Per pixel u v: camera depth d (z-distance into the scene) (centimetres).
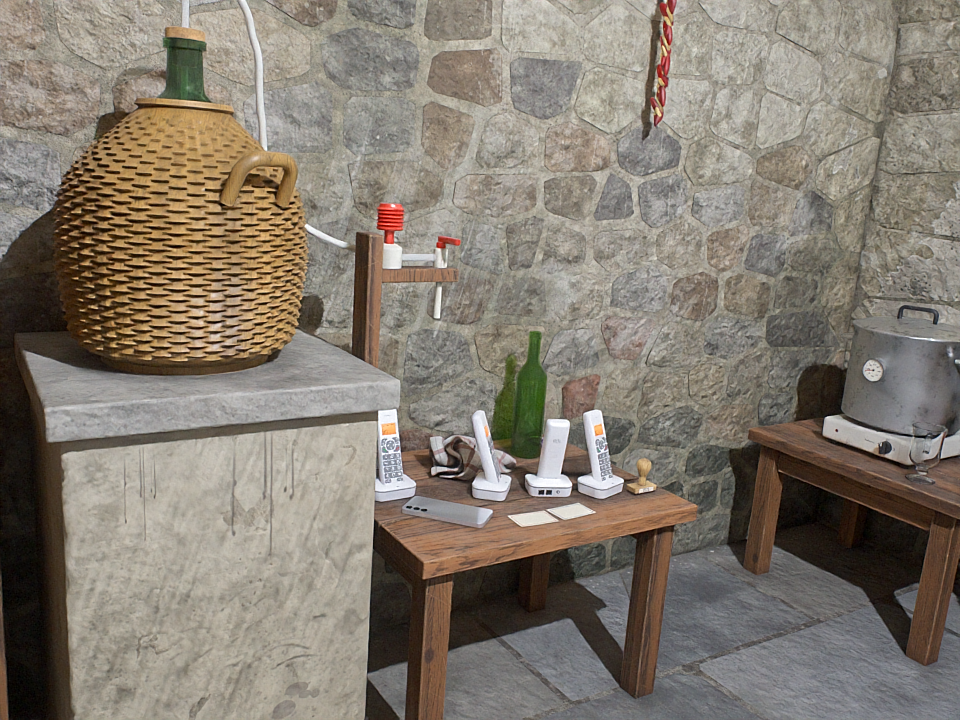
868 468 220.9
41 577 157.0
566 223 213.8
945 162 254.1
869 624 230.2
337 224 181.7
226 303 127.3
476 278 203.1
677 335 242.6
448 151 191.7
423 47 183.4
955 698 198.7
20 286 152.7
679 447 254.0
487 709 182.4
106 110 154.0
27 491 160.9
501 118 196.9
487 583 225.7
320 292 183.4
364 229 185.2
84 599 122.7
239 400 125.1
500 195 201.3
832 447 236.9
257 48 142.0
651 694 191.9
